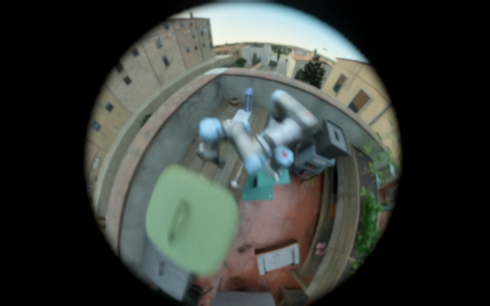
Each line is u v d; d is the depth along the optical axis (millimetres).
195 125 727
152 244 292
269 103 877
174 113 470
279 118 313
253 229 1051
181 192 211
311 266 592
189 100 544
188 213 190
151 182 431
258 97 856
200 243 160
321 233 796
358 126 514
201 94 629
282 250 775
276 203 1189
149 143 366
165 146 496
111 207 182
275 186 1288
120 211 192
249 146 244
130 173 283
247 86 774
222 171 619
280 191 1256
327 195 1021
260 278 692
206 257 144
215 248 157
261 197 1216
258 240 982
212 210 196
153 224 164
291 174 1242
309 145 814
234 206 204
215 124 236
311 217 1064
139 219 317
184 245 152
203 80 627
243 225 1076
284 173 589
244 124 287
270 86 699
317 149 693
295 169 1048
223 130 259
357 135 593
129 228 224
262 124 788
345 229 420
